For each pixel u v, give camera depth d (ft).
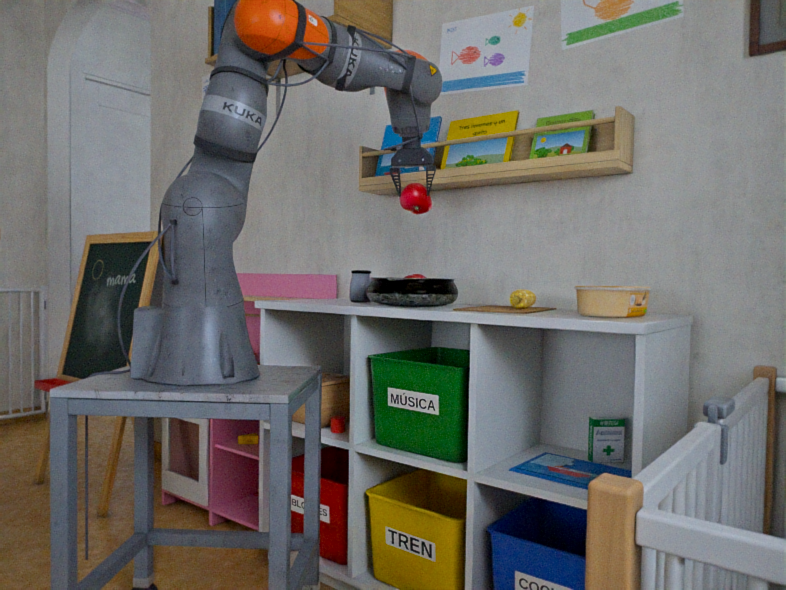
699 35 4.608
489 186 5.726
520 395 5.027
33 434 10.491
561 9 5.262
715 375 4.585
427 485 5.912
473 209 5.836
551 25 5.323
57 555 3.888
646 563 2.062
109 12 12.372
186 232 4.024
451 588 4.720
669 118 4.748
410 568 4.963
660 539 1.677
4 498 7.534
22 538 6.420
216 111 4.165
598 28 5.071
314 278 7.051
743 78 4.436
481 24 5.743
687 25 4.657
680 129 4.701
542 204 5.406
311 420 4.921
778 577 1.509
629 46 4.923
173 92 8.863
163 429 7.307
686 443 2.452
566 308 5.288
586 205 5.163
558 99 5.297
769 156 4.346
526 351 5.085
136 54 12.852
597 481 1.771
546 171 4.994
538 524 5.190
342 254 6.887
